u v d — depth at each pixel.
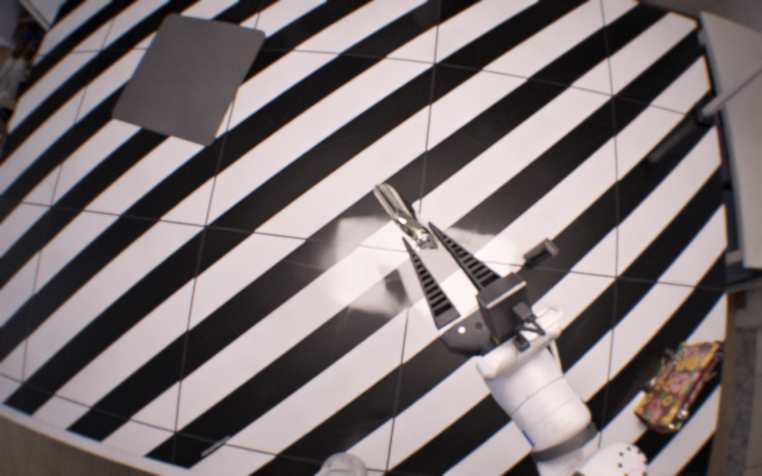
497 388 0.487
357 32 1.124
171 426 0.941
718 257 0.994
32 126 1.100
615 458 0.391
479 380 0.954
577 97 1.081
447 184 1.040
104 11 1.172
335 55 1.111
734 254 1.243
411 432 0.936
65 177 1.064
